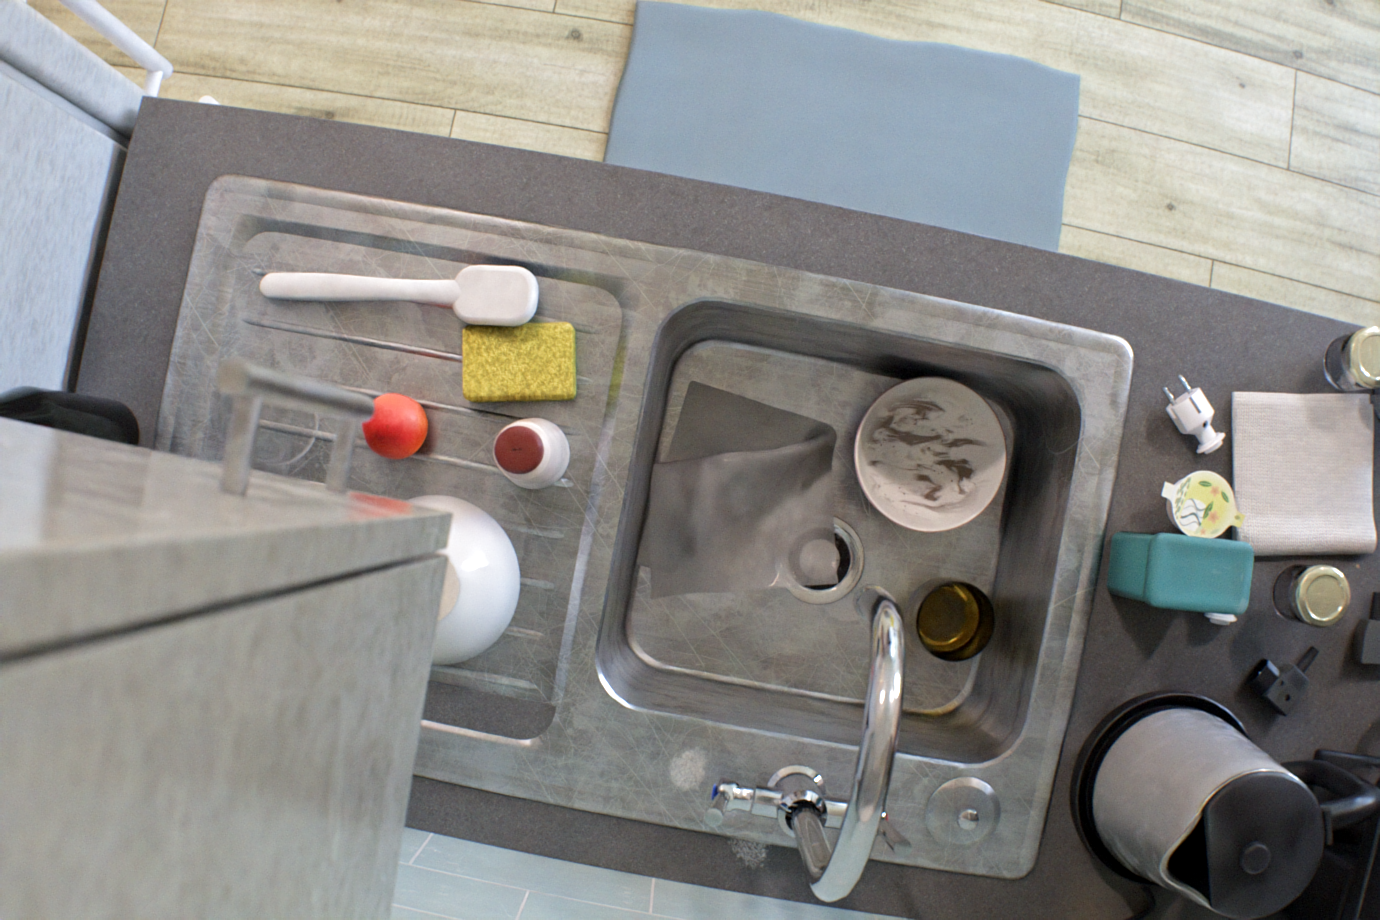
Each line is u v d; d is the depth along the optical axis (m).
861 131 2.022
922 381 1.215
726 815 1.093
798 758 1.095
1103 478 1.100
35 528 0.216
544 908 0.956
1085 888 1.094
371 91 2.030
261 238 1.113
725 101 2.023
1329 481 1.096
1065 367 1.104
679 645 1.269
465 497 1.107
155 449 1.099
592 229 1.109
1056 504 1.133
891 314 1.105
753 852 1.095
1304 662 1.084
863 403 1.276
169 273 1.108
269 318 1.111
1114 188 2.027
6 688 0.186
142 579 0.241
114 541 0.227
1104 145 2.029
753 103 2.023
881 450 1.257
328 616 0.386
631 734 1.095
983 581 1.271
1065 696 1.095
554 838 1.095
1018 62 2.021
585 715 1.095
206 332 1.104
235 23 2.033
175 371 1.101
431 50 2.032
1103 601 1.101
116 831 0.239
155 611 0.250
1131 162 2.028
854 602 0.884
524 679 1.102
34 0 2.035
